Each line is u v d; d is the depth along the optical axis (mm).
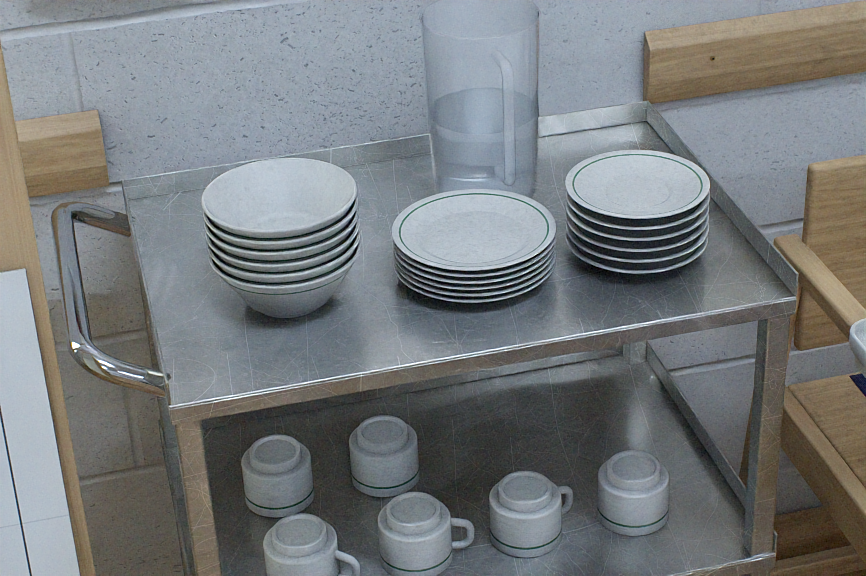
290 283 1642
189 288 1758
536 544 1870
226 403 1594
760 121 2150
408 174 1953
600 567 1860
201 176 1936
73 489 1471
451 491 1984
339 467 2032
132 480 2183
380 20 1954
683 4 2041
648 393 2135
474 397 2143
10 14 1844
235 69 1940
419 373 1632
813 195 1898
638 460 1914
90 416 2120
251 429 2104
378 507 1965
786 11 2080
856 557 2291
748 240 1792
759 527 1847
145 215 1896
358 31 1954
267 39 1931
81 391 2099
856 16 2089
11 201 1384
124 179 1916
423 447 2058
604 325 1668
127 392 2116
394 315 1698
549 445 2051
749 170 2182
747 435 2149
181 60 1918
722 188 1841
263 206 1726
